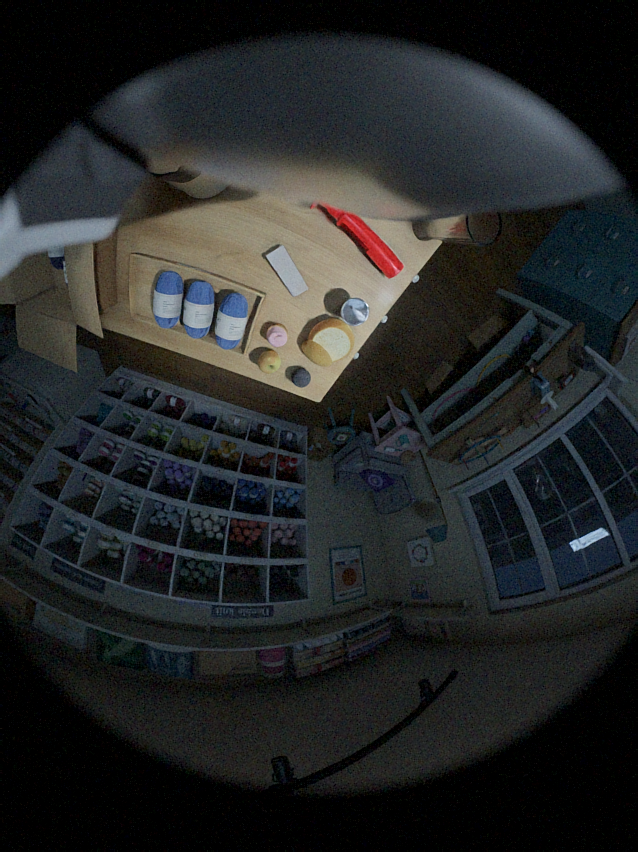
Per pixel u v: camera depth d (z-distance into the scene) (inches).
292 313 16.70
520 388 27.55
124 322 13.37
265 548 43.10
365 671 23.87
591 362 13.51
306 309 16.50
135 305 12.27
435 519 57.66
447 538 50.07
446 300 39.91
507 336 32.55
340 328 16.21
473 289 36.16
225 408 62.61
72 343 7.57
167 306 11.71
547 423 31.81
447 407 53.42
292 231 10.85
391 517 76.78
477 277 33.25
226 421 68.50
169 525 37.18
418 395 69.06
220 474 50.90
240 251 11.54
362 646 31.40
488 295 36.58
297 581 43.59
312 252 12.39
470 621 26.59
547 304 25.78
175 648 14.83
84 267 4.27
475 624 24.68
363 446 70.72
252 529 44.70
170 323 13.47
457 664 15.55
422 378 62.23
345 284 14.76
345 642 32.29
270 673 18.88
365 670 24.36
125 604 17.11
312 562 54.93
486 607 25.74
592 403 19.78
